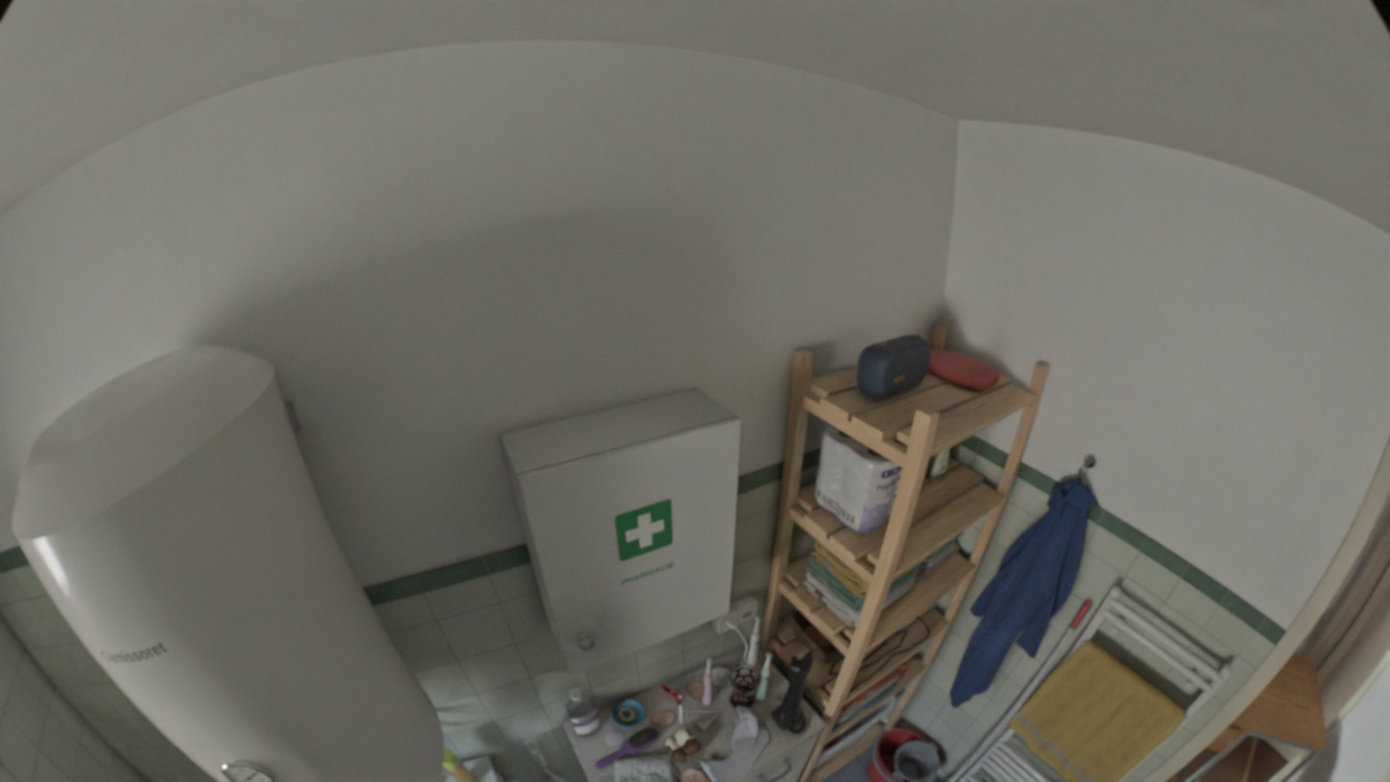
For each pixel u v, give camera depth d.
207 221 0.439
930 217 1.178
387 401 0.712
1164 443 0.802
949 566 1.365
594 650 0.942
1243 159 0.410
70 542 0.155
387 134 0.549
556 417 0.885
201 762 0.280
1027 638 1.147
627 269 0.839
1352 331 0.286
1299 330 0.426
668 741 1.167
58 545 0.144
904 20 0.465
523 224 0.718
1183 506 0.761
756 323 1.028
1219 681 0.558
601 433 0.833
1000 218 1.093
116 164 0.290
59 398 0.322
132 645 0.207
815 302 1.087
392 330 0.675
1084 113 0.645
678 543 0.930
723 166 0.843
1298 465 0.457
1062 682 1.011
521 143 0.660
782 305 1.043
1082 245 0.903
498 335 0.771
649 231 0.830
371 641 0.550
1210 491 0.689
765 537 1.326
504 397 0.819
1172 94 0.354
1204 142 0.458
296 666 0.382
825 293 1.092
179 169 0.375
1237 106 0.258
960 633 1.490
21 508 0.123
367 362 0.671
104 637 0.184
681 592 0.996
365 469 0.729
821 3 0.456
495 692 1.070
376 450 0.729
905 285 1.227
